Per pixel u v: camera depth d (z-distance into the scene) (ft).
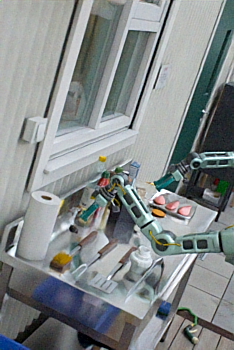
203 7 12.386
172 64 11.842
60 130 8.437
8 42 5.698
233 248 7.387
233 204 20.951
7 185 6.935
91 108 8.976
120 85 10.571
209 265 15.706
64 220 8.397
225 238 7.399
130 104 10.579
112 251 7.930
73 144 8.443
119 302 6.743
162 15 10.053
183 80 13.353
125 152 11.203
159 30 10.210
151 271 7.725
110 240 8.238
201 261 15.791
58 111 7.169
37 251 7.019
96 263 7.466
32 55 6.226
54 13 6.312
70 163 8.037
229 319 13.277
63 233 7.990
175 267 8.060
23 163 7.101
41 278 6.916
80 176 9.177
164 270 7.870
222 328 12.825
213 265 15.785
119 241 8.298
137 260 7.451
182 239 7.598
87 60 28.683
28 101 6.597
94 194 7.965
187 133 16.493
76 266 7.233
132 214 7.798
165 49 11.022
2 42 5.517
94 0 27.939
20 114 6.453
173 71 12.130
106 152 9.715
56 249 7.492
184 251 7.604
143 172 13.304
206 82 16.138
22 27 5.722
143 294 7.087
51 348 9.152
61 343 9.348
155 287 7.345
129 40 10.510
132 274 7.484
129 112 10.617
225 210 20.459
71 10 6.574
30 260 7.026
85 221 8.044
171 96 12.966
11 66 5.833
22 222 7.209
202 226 9.861
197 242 7.578
